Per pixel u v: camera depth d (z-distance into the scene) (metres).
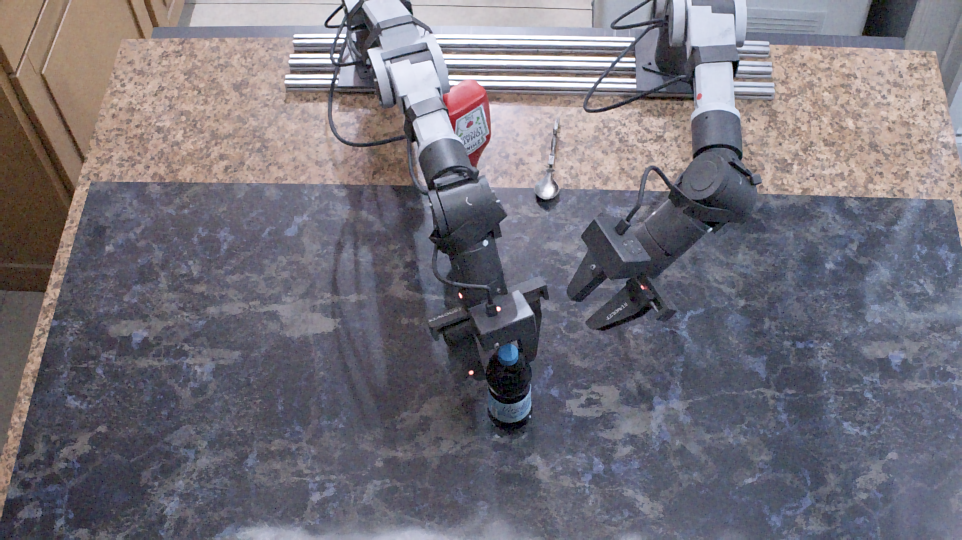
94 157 1.792
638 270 1.298
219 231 1.705
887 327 1.573
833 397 1.521
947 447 1.475
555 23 2.880
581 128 1.779
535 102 1.810
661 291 1.340
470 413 1.532
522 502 1.464
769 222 1.673
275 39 1.907
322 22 2.917
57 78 2.115
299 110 1.822
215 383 1.571
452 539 1.441
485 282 1.365
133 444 1.527
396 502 1.471
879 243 1.646
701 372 1.550
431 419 1.530
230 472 1.501
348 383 1.563
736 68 1.375
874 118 1.769
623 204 1.700
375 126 1.798
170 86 1.863
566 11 2.901
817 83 1.810
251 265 1.670
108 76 2.361
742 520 1.437
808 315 1.589
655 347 1.573
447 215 1.320
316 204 1.723
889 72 1.818
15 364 2.427
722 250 1.651
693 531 1.433
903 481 1.453
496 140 1.773
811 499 1.447
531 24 2.882
